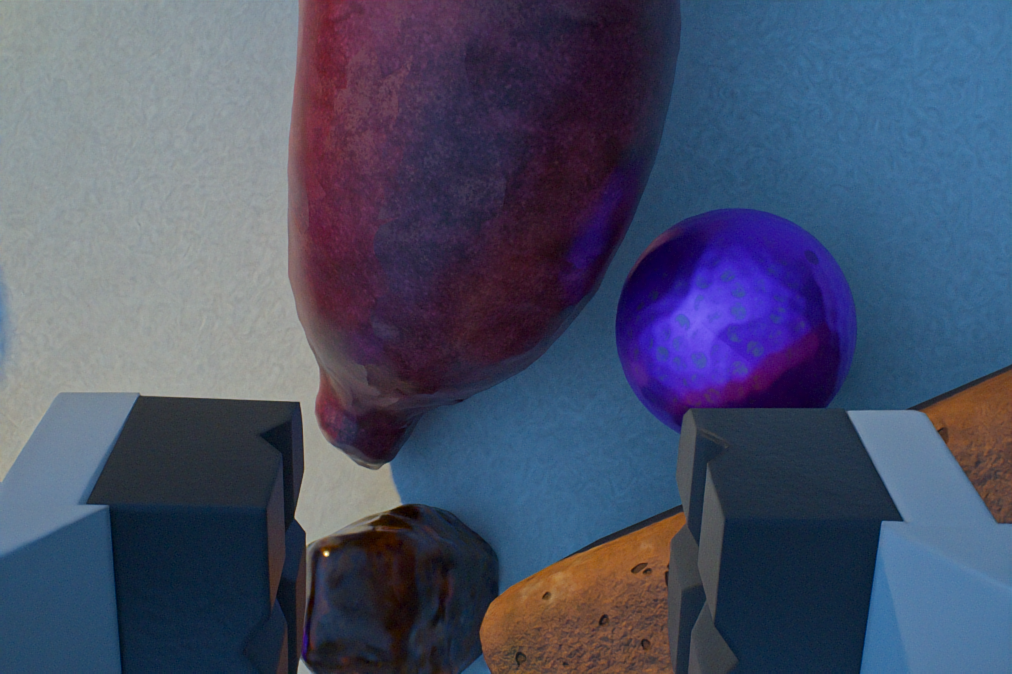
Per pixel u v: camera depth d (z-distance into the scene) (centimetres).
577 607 24.5
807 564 8.2
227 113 33.8
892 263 28.7
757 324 25.6
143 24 34.5
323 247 26.2
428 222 24.6
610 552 24.7
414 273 25.3
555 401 31.3
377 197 24.8
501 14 23.3
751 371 25.7
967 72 28.1
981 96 28.0
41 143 35.7
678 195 30.2
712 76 29.8
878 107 28.7
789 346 25.7
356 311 26.5
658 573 24.0
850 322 26.6
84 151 35.2
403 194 24.5
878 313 28.9
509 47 23.4
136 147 34.7
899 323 28.7
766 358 25.6
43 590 7.6
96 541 7.9
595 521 31.1
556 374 31.3
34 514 7.8
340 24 24.2
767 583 8.2
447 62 23.5
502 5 23.2
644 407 30.6
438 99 23.7
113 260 35.1
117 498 8.0
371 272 25.7
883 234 28.8
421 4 23.4
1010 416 22.0
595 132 24.5
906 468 8.6
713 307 25.7
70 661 7.9
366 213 25.0
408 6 23.5
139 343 34.9
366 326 26.5
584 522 31.2
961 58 28.1
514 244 25.0
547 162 24.3
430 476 32.4
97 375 35.4
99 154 35.1
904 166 28.6
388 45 23.7
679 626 9.6
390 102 24.0
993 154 28.0
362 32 23.9
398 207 24.7
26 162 35.8
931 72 28.3
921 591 7.8
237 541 8.1
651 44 24.7
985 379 25.6
